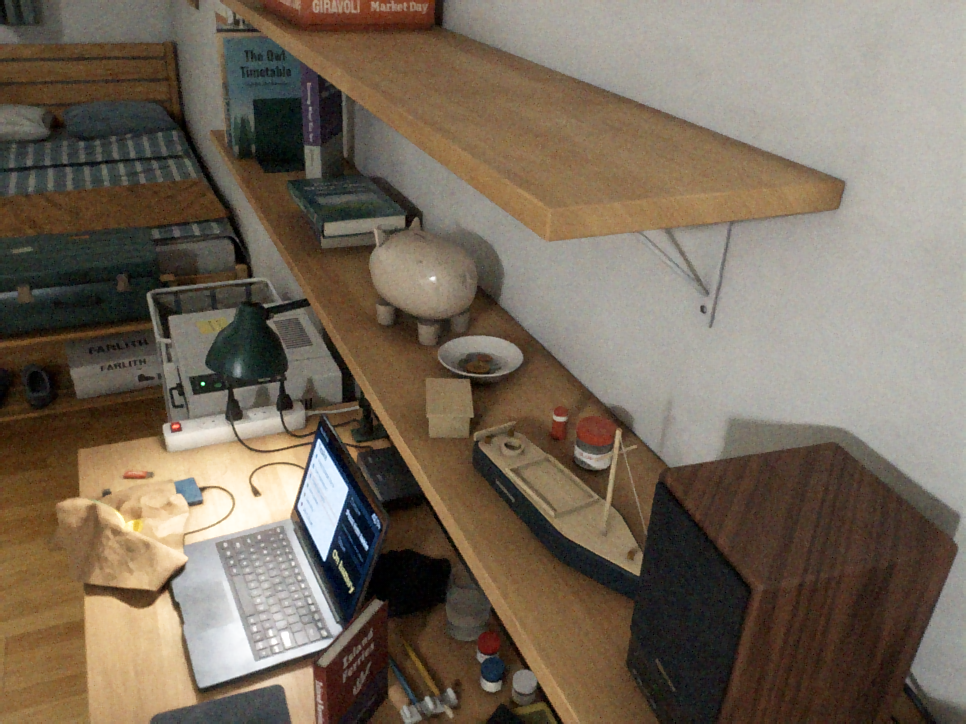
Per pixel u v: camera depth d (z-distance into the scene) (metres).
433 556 1.475
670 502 0.536
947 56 0.530
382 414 0.954
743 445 0.767
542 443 0.904
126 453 1.696
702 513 0.515
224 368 1.326
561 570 0.732
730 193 0.574
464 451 0.884
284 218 1.486
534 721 1.113
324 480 1.413
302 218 1.491
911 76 0.555
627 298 0.906
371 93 0.814
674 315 0.833
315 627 1.302
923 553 0.494
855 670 0.528
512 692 1.213
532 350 1.092
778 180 0.605
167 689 1.203
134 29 4.673
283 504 1.579
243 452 1.719
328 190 1.451
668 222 0.564
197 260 3.309
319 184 1.478
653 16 0.793
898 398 0.603
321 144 1.580
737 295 0.744
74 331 2.762
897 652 0.533
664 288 0.842
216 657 1.242
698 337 0.804
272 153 1.787
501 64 0.983
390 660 1.256
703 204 0.569
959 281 0.545
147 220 3.326
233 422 1.693
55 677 2.105
